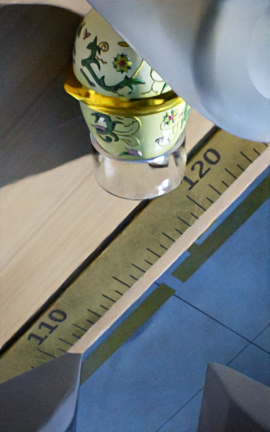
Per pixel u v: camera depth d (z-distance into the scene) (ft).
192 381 6.309
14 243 1.067
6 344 1.169
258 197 5.399
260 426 0.200
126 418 6.243
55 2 0.892
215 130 1.095
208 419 0.264
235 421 0.221
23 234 1.065
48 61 0.932
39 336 1.177
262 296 6.039
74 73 0.874
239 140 1.114
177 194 1.125
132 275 1.181
